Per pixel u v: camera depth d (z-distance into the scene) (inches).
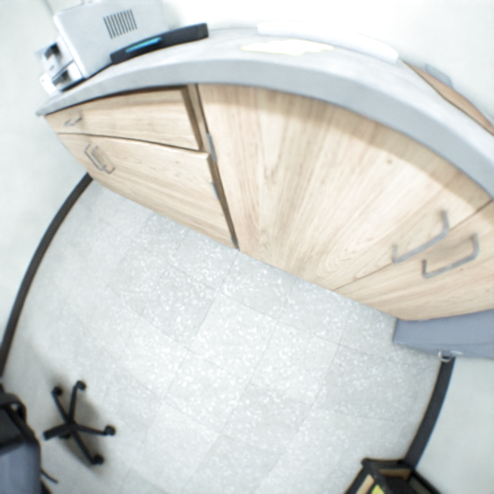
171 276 33.01
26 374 19.38
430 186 6.32
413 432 16.06
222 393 24.17
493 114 7.11
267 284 32.00
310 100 6.31
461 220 6.26
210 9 12.46
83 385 21.49
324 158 8.67
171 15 13.44
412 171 6.40
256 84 6.11
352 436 18.71
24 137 19.44
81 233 38.14
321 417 21.40
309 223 14.60
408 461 12.12
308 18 11.16
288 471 16.43
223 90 7.42
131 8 7.89
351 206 10.64
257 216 17.63
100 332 27.86
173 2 11.40
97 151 20.86
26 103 15.85
